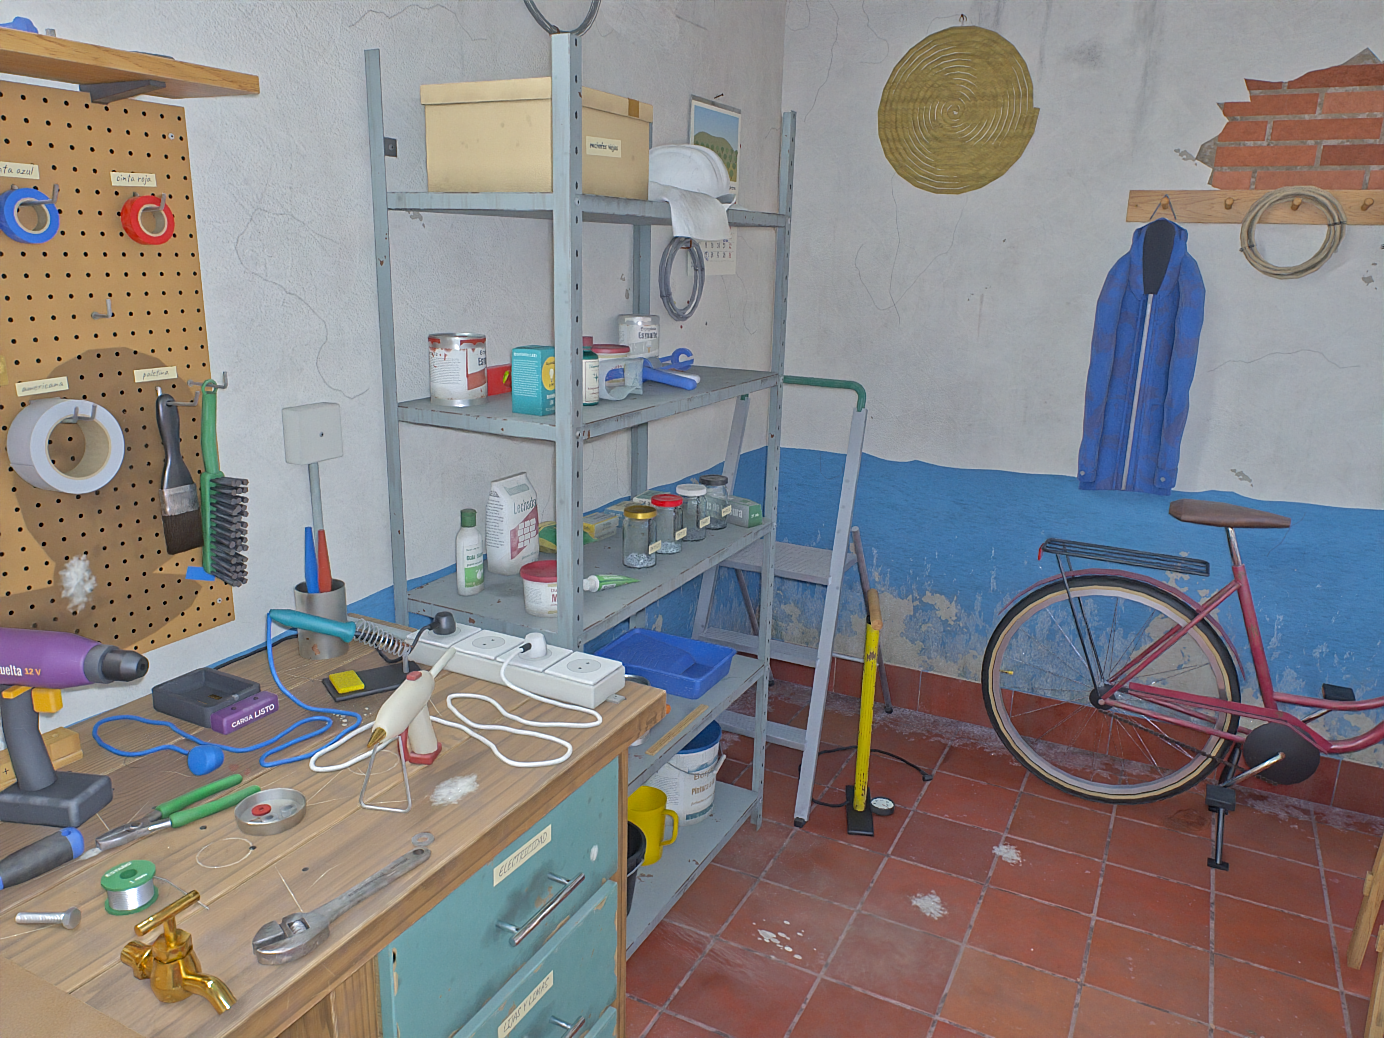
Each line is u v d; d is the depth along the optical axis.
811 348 3.273
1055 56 2.763
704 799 2.509
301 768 1.253
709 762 2.486
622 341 2.387
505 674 1.490
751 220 2.098
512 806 1.180
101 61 1.098
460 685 1.498
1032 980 2.144
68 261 1.241
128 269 1.310
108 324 1.297
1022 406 3.009
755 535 2.365
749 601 3.226
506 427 1.661
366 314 1.722
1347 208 2.523
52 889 1.011
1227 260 2.683
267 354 1.552
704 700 2.332
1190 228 2.706
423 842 1.101
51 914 0.955
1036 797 2.868
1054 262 2.880
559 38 1.457
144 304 1.337
